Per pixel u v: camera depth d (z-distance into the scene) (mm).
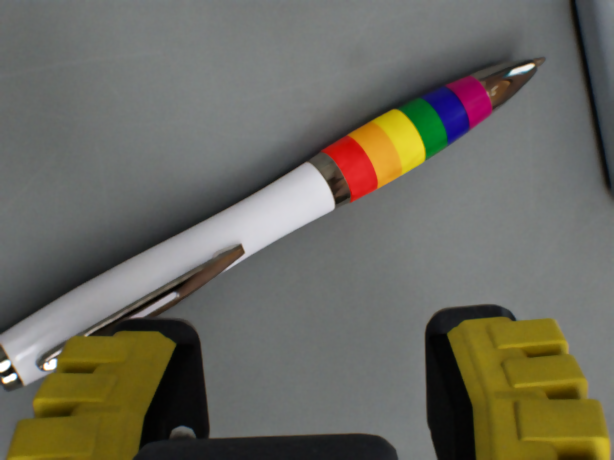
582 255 322
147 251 261
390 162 273
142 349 196
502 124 299
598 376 337
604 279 328
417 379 309
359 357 300
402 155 273
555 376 182
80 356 194
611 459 348
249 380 288
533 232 313
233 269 278
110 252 263
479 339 194
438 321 200
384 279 297
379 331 300
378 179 273
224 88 265
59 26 245
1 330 257
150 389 188
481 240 306
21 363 249
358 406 304
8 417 263
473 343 193
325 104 276
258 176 274
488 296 312
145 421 182
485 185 302
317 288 289
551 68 301
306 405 297
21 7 241
